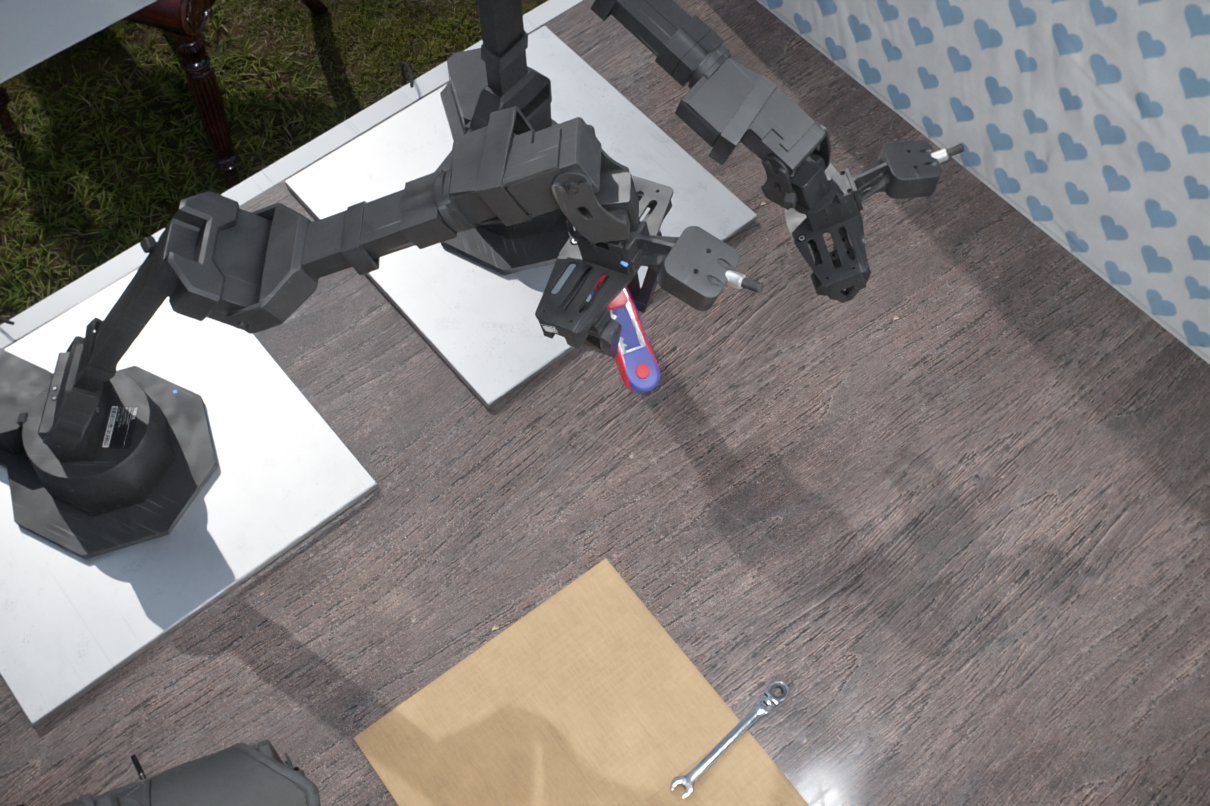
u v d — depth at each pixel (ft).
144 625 4.139
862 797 3.905
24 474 4.370
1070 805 3.892
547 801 3.889
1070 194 4.711
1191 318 4.587
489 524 4.348
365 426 4.533
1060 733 3.998
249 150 8.136
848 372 4.633
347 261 3.291
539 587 4.238
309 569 4.271
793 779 3.932
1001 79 4.655
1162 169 4.304
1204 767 3.946
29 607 4.170
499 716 4.016
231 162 7.708
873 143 5.151
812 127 3.643
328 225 3.327
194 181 7.963
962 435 4.507
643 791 3.903
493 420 4.543
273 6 8.731
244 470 4.408
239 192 5.053
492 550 4.302
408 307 4.731
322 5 8.640
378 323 4.742
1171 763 3.952
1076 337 4.703
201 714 4.036
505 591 4.231
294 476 4.396
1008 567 4.266
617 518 4.357
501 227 4.801
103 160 8.039
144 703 4.053
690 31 3.655
